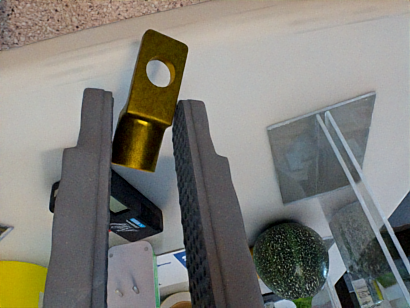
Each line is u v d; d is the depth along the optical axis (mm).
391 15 190
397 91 247
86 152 103
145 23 195
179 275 512
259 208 372
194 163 114
